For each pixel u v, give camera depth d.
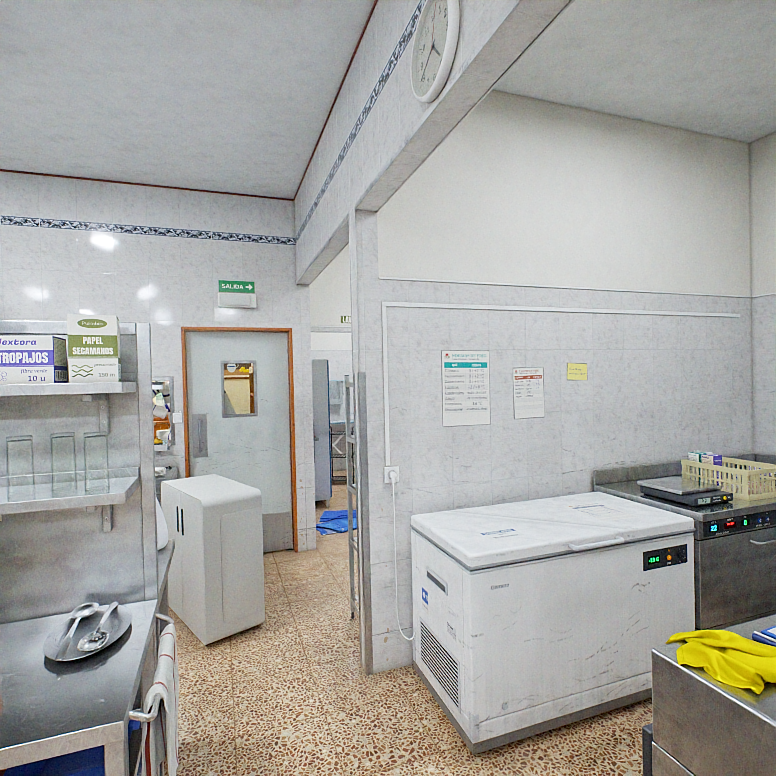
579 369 2.971
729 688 0.870
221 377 4.211
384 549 2.548
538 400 2.870
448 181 2.664
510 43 1.276
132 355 1.517
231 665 2.635
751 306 3.491
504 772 1.878
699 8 2.178
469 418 2.714
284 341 4.397
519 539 2.073
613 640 2.159
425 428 2.624
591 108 2.974
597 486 2.955
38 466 1.434
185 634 2.974
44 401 1.438
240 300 4.133
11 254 3.630
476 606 1.922
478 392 2.732
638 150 3.124
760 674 0.869
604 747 1.992
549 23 1.206
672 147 3.224
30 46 2.318
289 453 4.415
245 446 4.286
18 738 0.938
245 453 4.286
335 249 3.233
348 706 2.281
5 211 3.616
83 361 1.323
